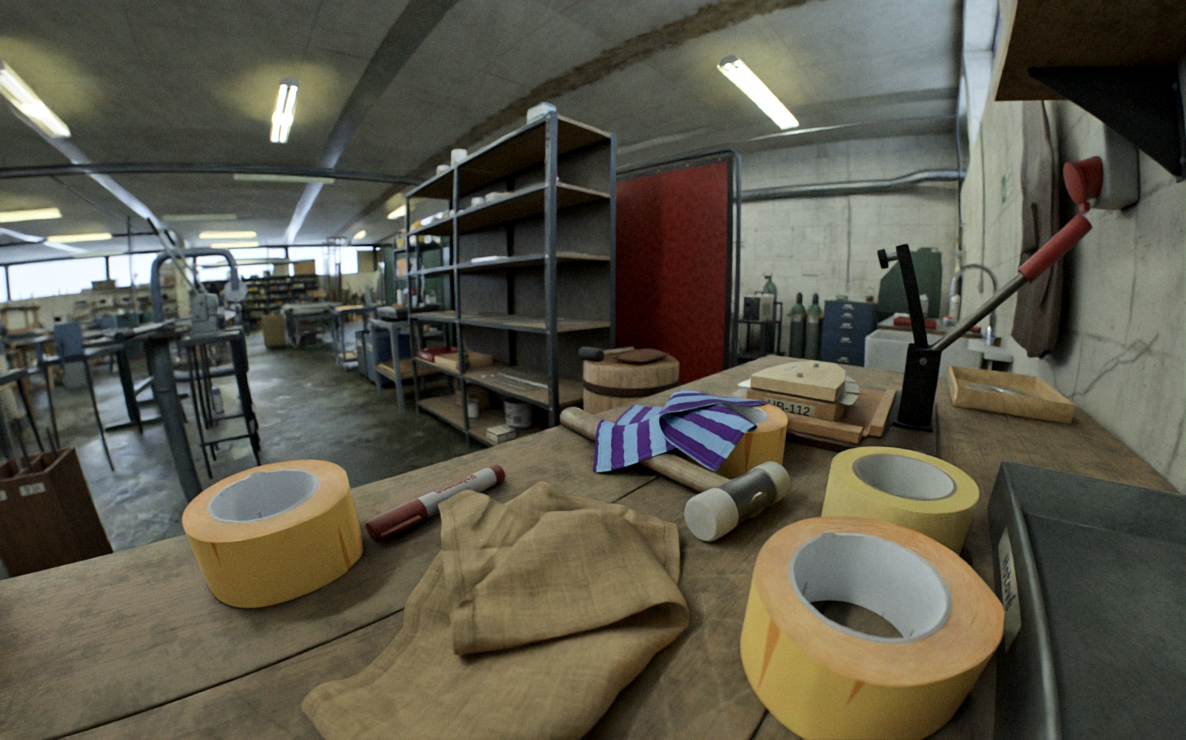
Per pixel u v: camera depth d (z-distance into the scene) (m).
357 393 3.667
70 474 0.719
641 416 0.557
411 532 0.271
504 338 2.763
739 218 1.888
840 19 2.168
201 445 1.631
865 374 0.831
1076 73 0.295
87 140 2.118
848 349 4.977
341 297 12.377
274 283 11.900
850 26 2.221
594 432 0.450
